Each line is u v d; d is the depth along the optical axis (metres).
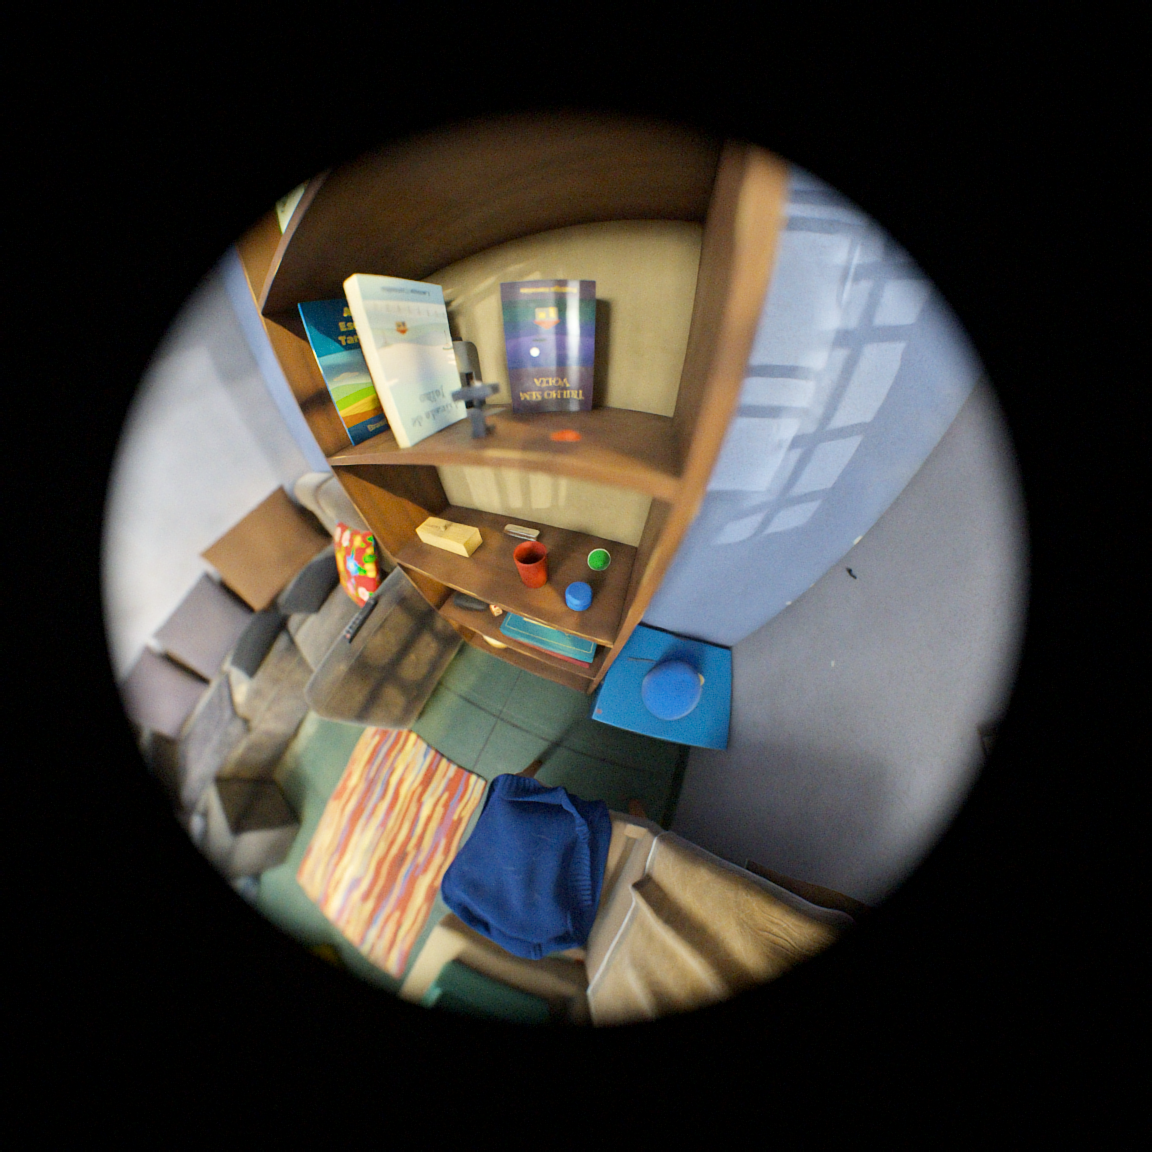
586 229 0.119
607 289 0.186
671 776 0.687
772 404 0.220
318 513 0.959
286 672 0.605
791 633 0.432
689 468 0.129
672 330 0.205
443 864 0.403
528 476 0.509
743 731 0.461
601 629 0.404
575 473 0.167
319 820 0.368
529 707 0.926
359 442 0.309
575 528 0.582
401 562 0.527
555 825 0.311
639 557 0.389
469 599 0.772
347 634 0.511
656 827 0.336
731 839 0.257
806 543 0.342
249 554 0.598
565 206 0.082
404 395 0.185
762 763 0.332
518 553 0.438
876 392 0.110
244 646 0.460
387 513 0.484
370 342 0.120
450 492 0.654
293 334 0.123
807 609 0.396
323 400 0.236
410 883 0.308
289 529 0.808
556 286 0.159
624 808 0.615
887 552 0.192
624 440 0.195
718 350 0.074
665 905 0.131
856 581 0.260
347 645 0.505
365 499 0.412
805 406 0.193
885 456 0.151
